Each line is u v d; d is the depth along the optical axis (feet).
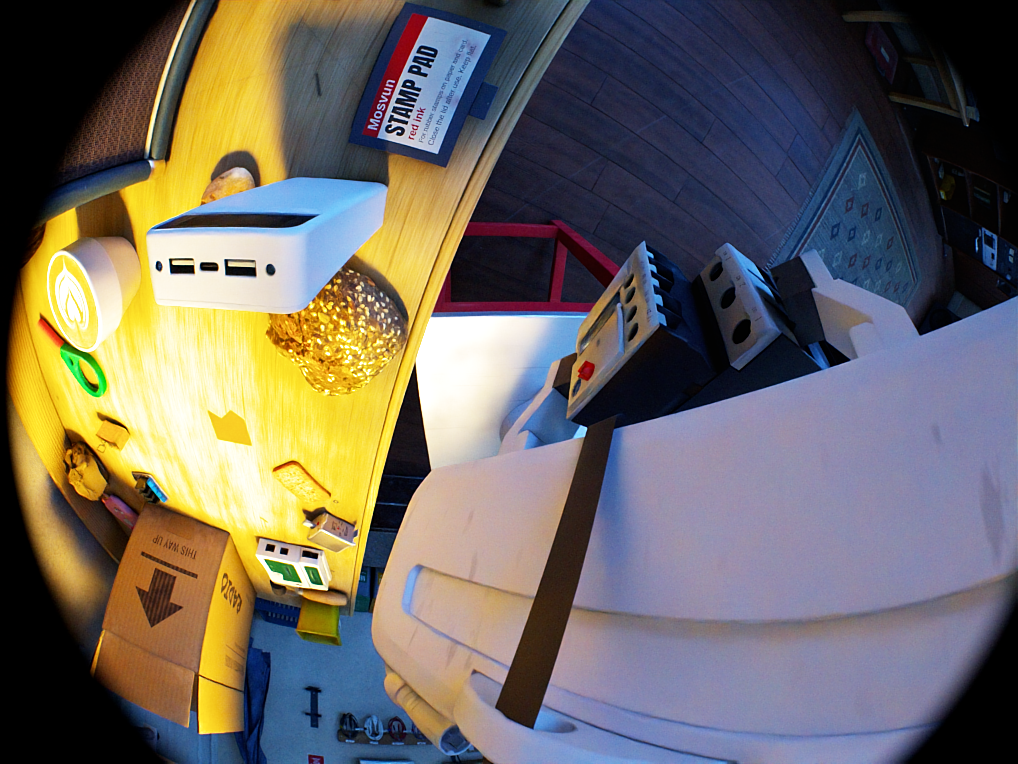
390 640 0.259
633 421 0.338
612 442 0.235
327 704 3.990
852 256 4.440
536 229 3.144
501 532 0.257
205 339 0.726
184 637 0.744
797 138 3.122
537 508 0.246
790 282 0.227
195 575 0.993
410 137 0.554
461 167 0.661
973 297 5.055
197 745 1.188
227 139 0.458
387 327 0.768
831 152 3.239
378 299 0.749
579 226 3.628
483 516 0.287
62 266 0.257
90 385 0.614
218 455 0.980
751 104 2.844
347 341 0.717
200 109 0.380
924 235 4.361
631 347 0.270
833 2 1.587
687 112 2.915
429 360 1.531
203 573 1.030
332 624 1.734
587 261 2.511
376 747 3.723
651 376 0.288
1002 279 2.707
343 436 1.047
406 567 0.325
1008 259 2.199
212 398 0.841
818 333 0.233
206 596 0.963
